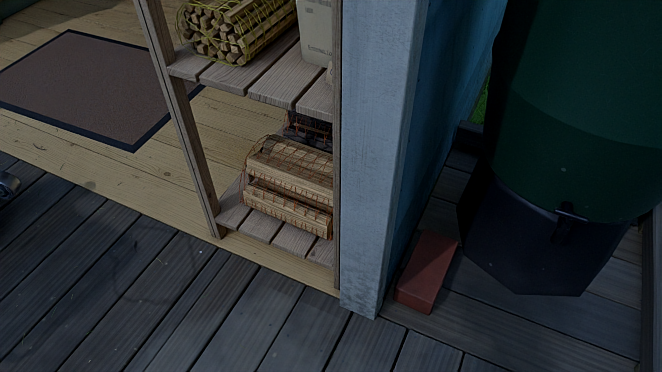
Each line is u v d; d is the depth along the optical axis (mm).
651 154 752
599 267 1140
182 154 1560
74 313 1150
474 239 1206
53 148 1589
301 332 1114
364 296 1066
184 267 1245
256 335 1109
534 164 899
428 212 1374
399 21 553
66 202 1413
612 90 701
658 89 668
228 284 1208
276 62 889
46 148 1589
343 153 761
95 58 1994
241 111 1723
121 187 1455
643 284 1148
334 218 976
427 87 818
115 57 1996
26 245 1298
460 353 1073
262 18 892
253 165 1182
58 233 1328
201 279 1219
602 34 663
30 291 1193
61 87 1842
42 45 2089
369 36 586
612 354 1064
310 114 794
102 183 1468
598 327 1112
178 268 1243
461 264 1245
